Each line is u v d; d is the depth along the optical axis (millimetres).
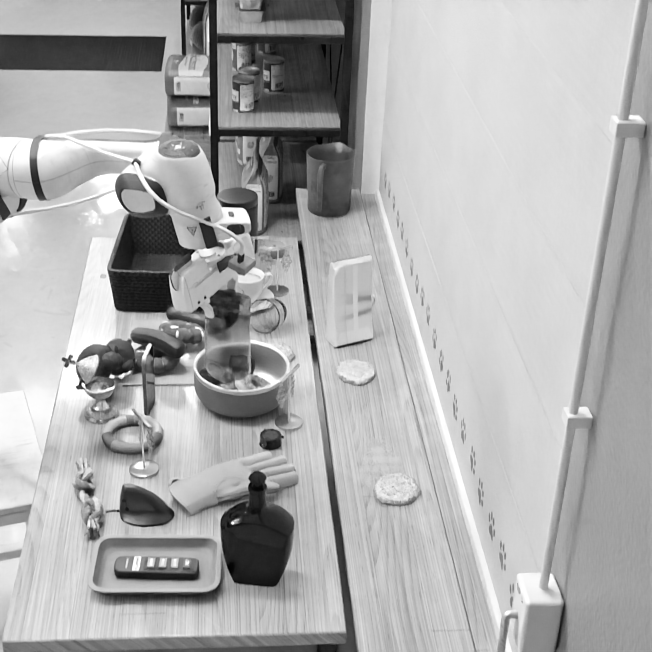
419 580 2129
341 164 3392
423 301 2797
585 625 1378
